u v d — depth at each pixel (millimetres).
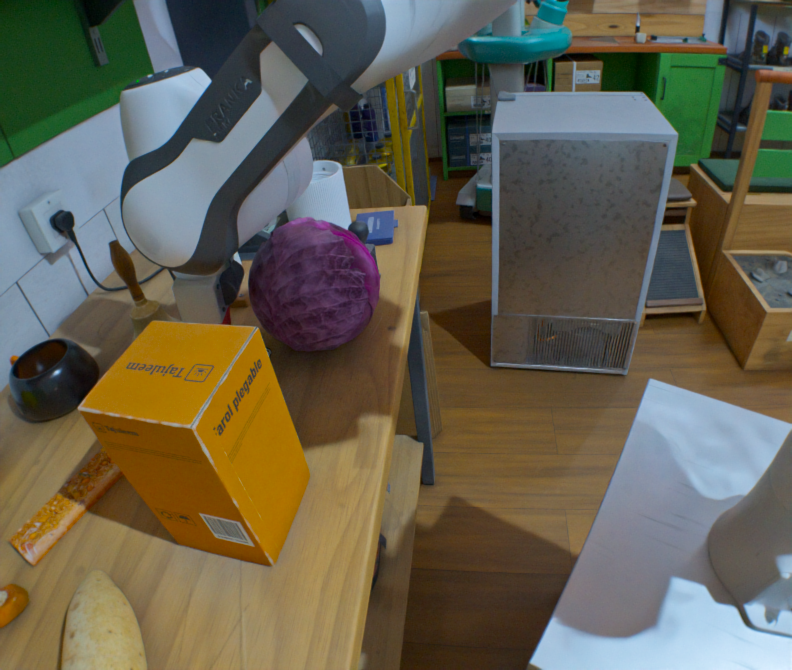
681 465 597
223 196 312
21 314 704
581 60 2682
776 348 1535
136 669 308
